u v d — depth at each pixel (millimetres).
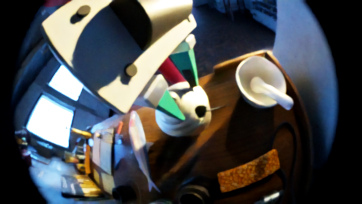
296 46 77
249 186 90
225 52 1290
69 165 391
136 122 249
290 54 117
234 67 200
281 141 92
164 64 777
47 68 642
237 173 107
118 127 321
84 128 1178
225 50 1305
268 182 71
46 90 639
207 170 148
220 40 1442
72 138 821
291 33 71
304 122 59
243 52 1124
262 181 80
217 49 1393
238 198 87
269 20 736
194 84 126
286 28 79
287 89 112
